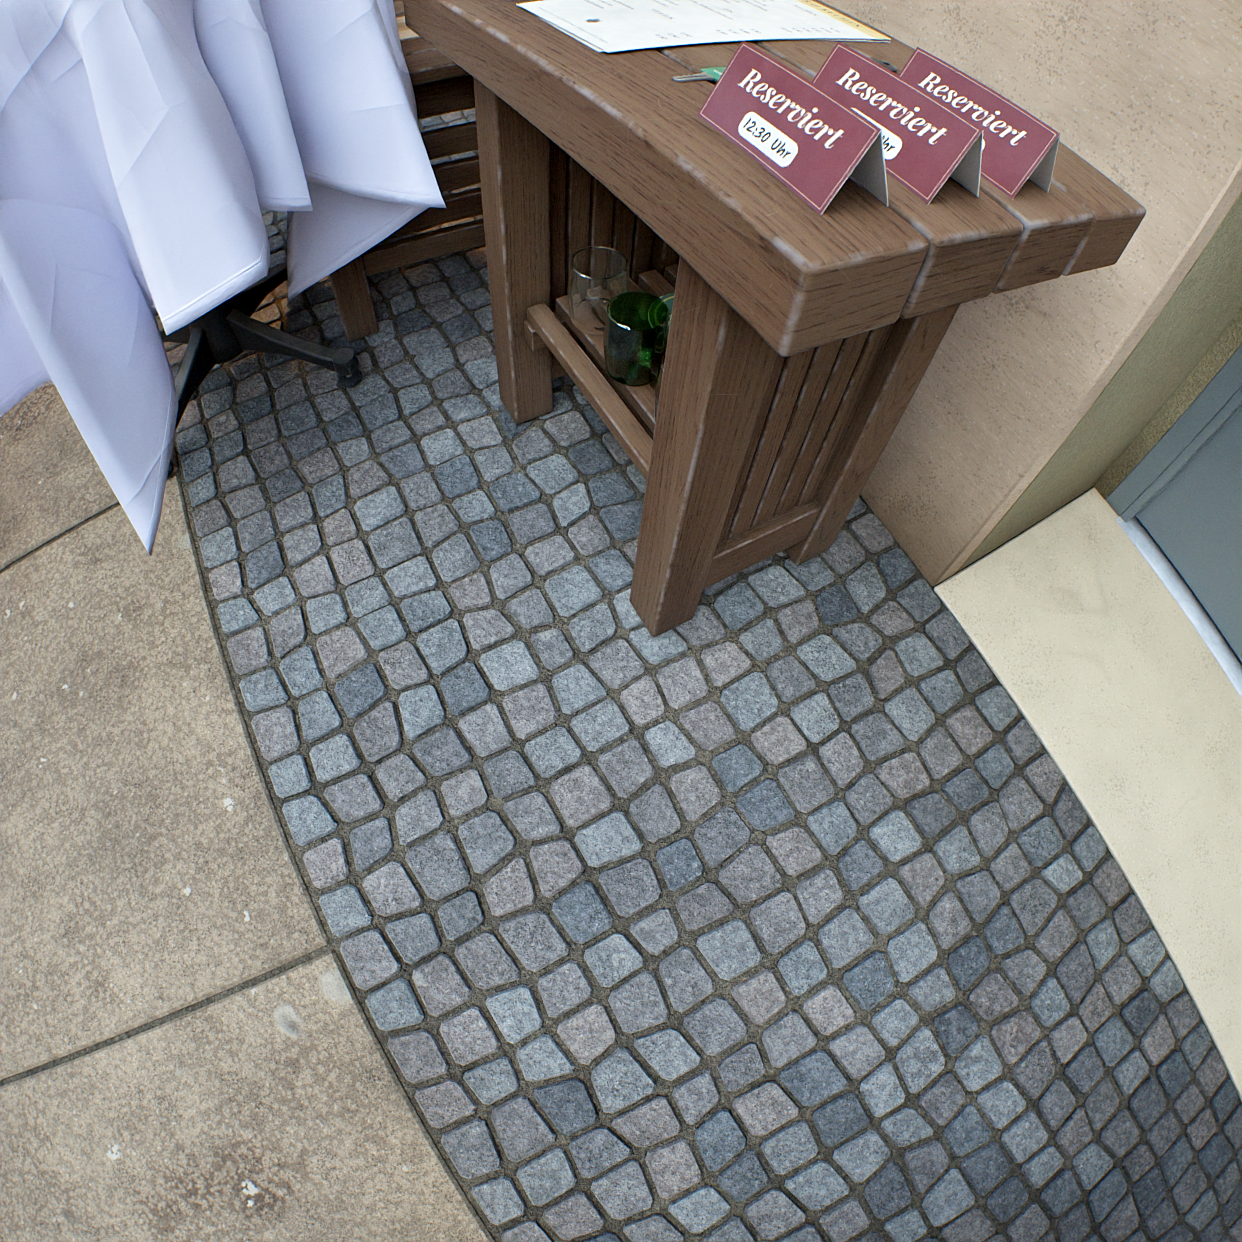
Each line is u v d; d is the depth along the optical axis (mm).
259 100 519
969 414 741
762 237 306
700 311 456
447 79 757
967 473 786
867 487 974
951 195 340
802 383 593
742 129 335
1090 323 543
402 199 694
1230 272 519
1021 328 620
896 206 328
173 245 514
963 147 305
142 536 709
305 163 667
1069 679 880
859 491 818
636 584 834
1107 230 383
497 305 839
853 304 329
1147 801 805
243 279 572
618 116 354
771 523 798
